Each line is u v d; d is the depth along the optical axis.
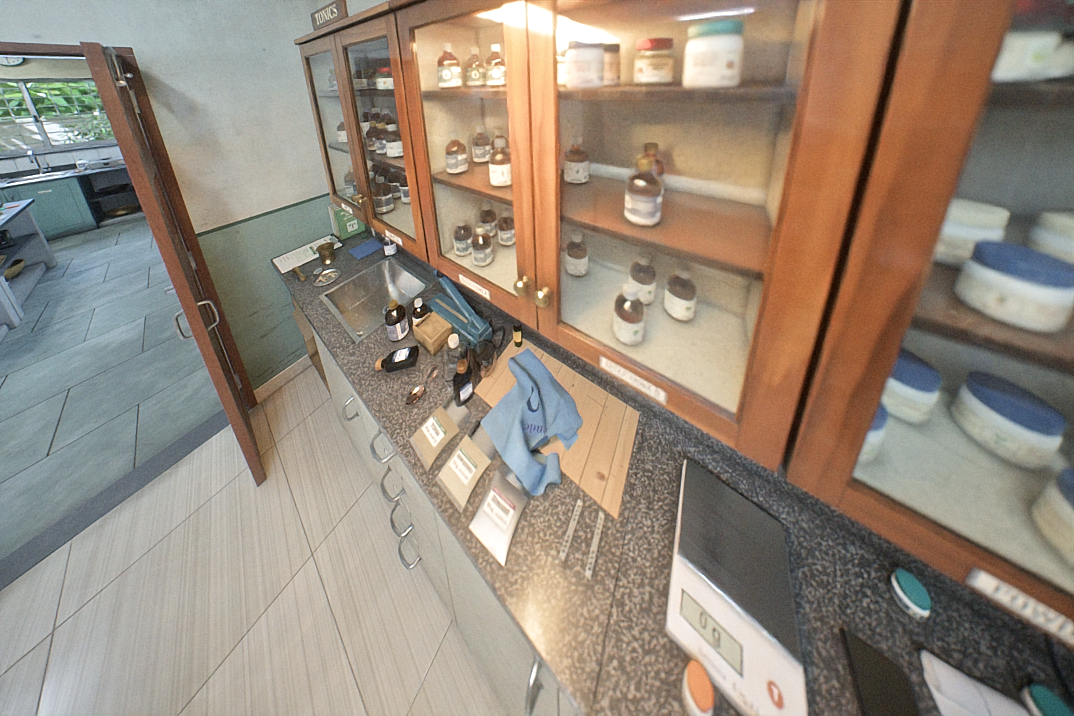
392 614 0.891
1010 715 0.358
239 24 1.344
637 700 0.396
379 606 0.905
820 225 0.279
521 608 0.474
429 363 0.923
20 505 1.141
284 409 1.498
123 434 1.389
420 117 0.685
